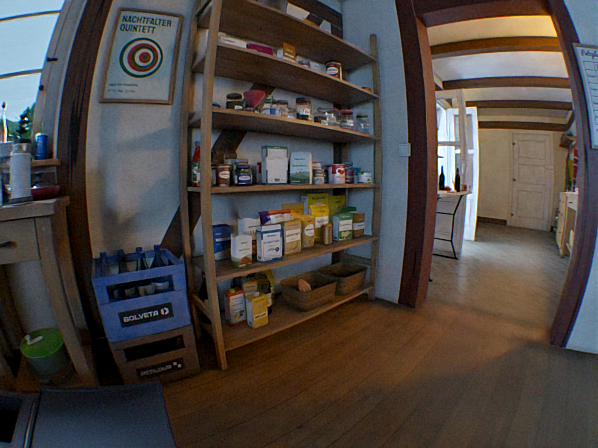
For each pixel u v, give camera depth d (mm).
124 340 811
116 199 1014
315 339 1373
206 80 905
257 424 772
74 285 851
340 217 1621
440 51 2296
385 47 1592
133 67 951
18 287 683
